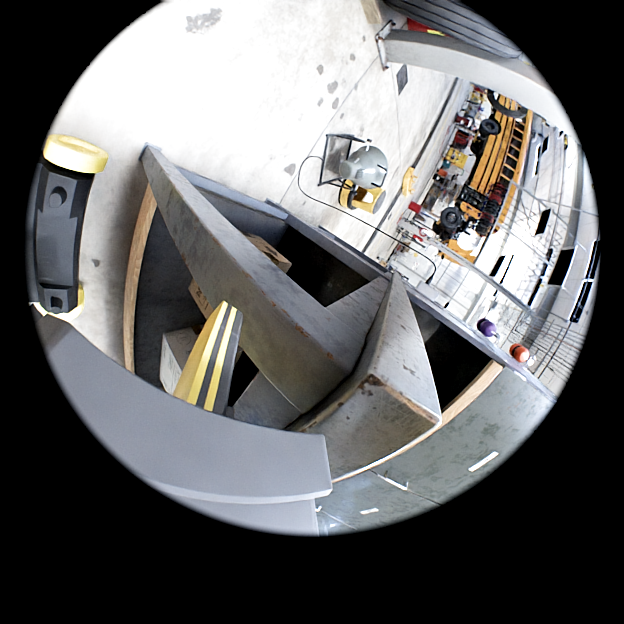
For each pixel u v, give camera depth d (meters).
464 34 0.372
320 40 0.604
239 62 0.477
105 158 0.283
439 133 4.413
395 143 2.084
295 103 0.786
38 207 0.142
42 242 0.173
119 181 0.417
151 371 0.678
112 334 0.593
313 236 0.881
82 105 0.189
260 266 0.150
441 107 3.101
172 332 0.692
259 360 0.114
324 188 1.451
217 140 0.632
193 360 0.061
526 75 0.354
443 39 0.590
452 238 7.306
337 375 0.088
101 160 0.268
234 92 0.551
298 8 0.416
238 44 0.420
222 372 0.056
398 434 0.052
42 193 0.141
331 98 0.925
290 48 0.557
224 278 0.137
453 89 3.279
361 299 0.262
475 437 0.268
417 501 0.256
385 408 0.058
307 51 0.615
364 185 1.255
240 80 0.533
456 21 0.326
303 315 0.117
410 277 12.224
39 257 0.170
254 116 0.684
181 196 0.196
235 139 0.689
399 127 1.906
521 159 5.031
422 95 1.906
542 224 3.549
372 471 0.388
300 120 0.879
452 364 0.544
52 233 0.196
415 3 0.359
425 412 0.051
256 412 0.124
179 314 0.695
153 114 0.392
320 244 0.859
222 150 0.676
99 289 0.485
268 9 0.363
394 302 0.218
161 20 0.191
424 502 0.240
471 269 5.141
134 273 0.415
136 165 0.441
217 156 0.675
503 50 0.323
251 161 0.820
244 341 0.121
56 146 0.136
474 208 6.288
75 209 0.236
